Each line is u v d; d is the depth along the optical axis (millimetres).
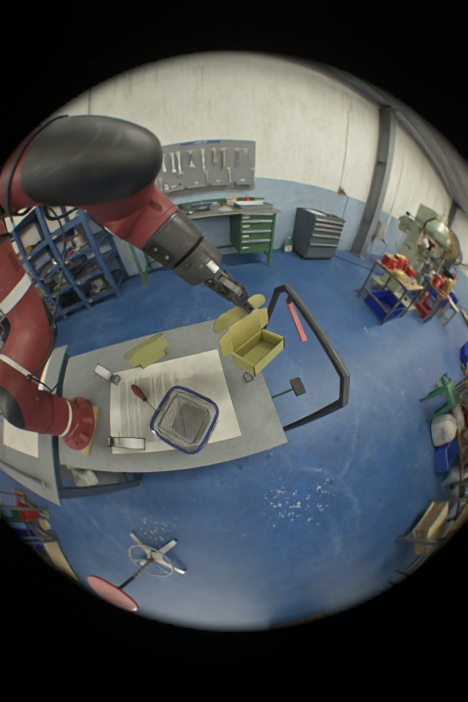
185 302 1909
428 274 1703
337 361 341
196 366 549
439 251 1298
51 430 236
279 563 421
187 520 694
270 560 453
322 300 1935
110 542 382
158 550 441
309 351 1507
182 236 187
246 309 323
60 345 1563
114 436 395
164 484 857
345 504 686
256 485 880
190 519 702
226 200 1801
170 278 2229
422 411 996
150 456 374
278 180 1699
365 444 961
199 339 613
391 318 1796
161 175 1301
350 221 2400
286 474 915
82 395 462
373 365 1388
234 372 537
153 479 870
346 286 2156
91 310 1932
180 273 232
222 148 1175
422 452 731
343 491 762
